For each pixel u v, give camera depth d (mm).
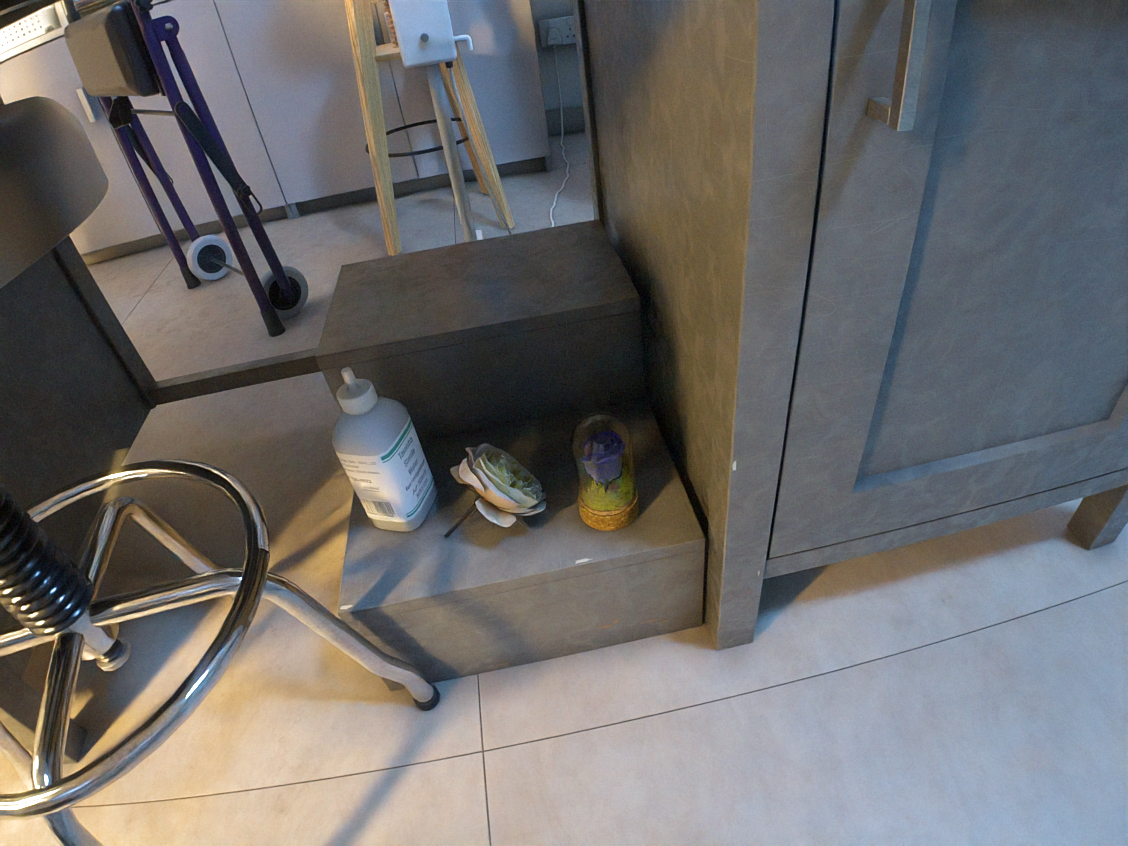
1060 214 418
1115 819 501
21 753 543
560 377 758
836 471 538
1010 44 334
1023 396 537
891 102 316
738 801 578
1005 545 759
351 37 1340
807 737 617
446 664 686
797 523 576
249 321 1444
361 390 579
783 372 451
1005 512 637
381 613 607
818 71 319
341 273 841
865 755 595
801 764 597
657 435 742
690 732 636
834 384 471
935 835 528
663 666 695
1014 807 533
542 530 650
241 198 1197
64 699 411
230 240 1224
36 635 453
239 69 1632
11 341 698
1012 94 355
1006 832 518
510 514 622
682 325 597
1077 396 553
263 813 607
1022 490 615
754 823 561
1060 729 579
